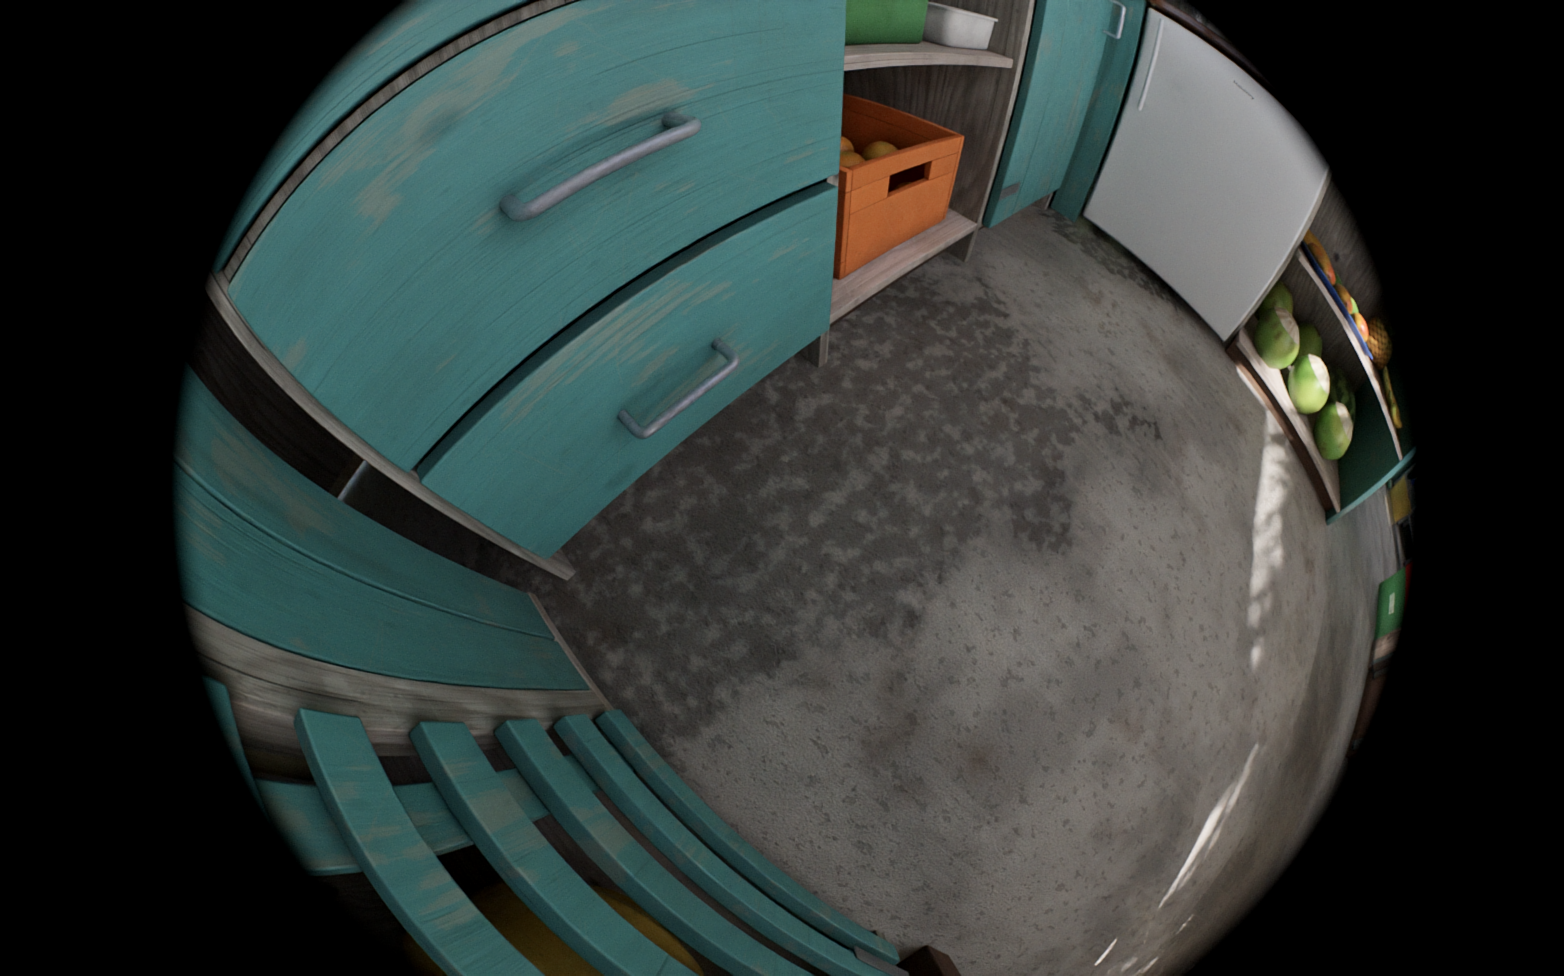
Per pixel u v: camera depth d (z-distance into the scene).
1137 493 0.617
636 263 0.303
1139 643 0.520
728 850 0.347
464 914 0.067
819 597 0.571
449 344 0.222
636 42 0.150
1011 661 0.528
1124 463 0.639
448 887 0.074
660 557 0.594
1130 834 0.385
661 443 0.504
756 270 0.409
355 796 0.068
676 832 0.298
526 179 0.184
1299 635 0.456
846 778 0.478
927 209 0.647
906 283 0.792
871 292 0.649
